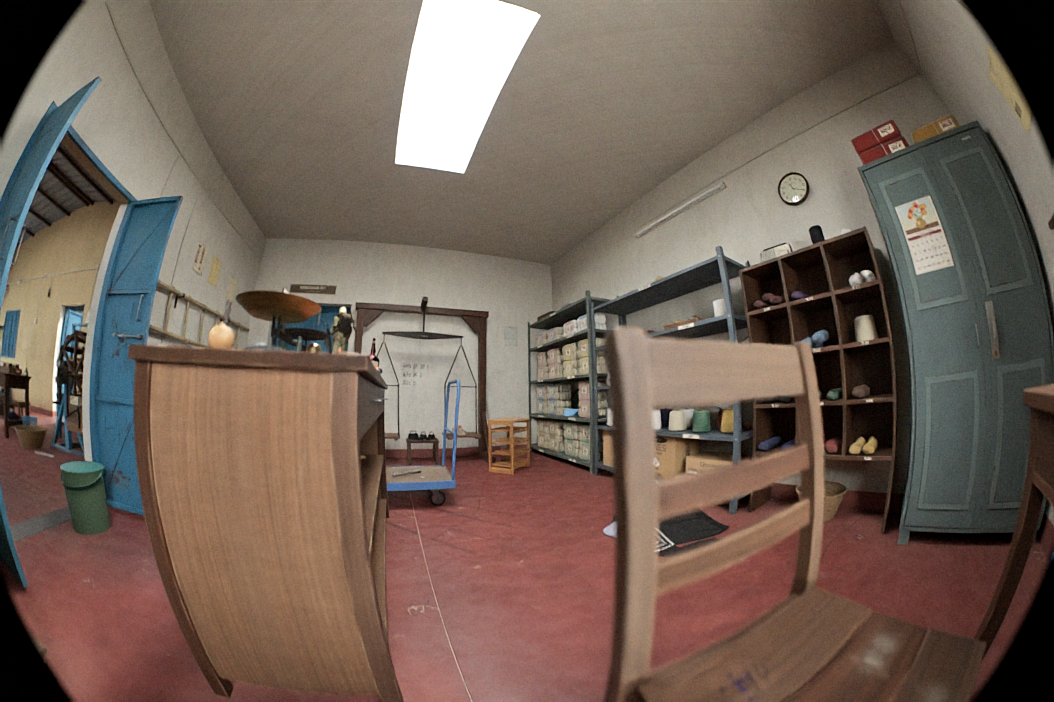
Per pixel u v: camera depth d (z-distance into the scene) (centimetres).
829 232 135.7
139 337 89.3
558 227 394.8
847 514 108.8
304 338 100.1
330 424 51.0
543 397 444.5
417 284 429.1
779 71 114.6
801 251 134.1
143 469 30.2
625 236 344.7
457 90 190.2
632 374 33.7
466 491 259.0
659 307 297.5
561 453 391.2
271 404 46.6
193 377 39.6
